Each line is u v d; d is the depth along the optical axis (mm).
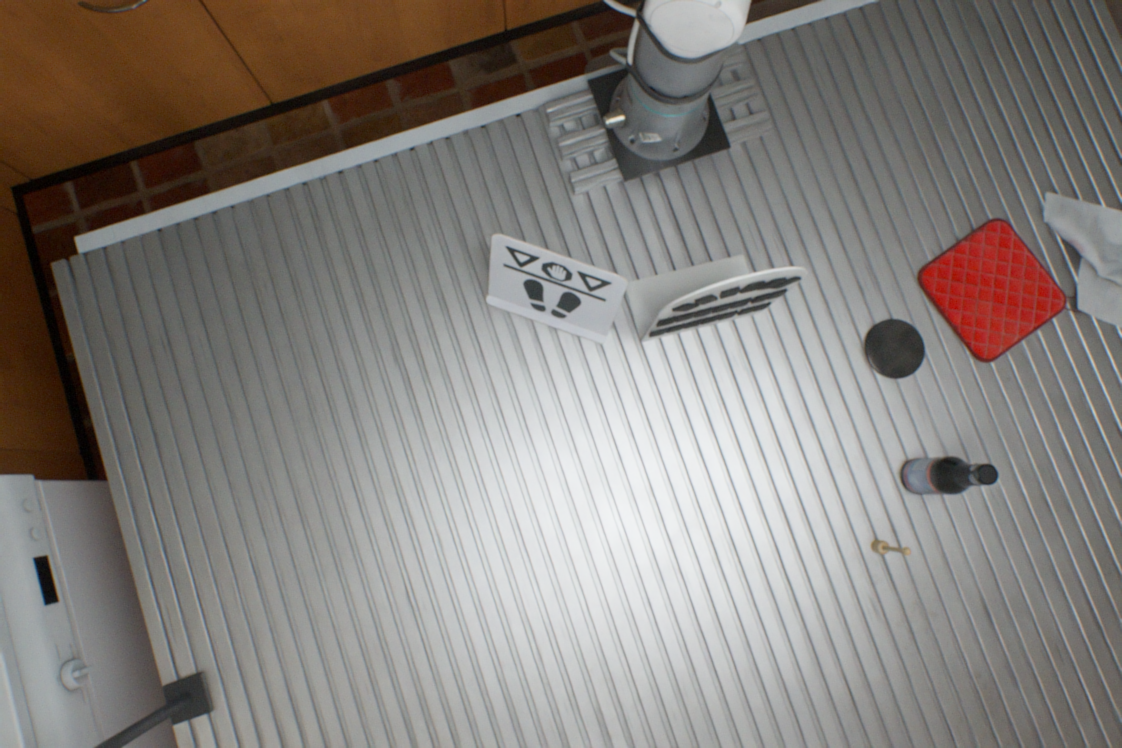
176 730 1204
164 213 1310
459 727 1209
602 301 1178
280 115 2096
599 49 2130
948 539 1253
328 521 1247
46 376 1796
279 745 1203
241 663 1229
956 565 1248
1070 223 1298
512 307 1275
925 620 1249
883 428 1275
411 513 1249
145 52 1615
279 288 1294
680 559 1245
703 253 1309
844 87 1349
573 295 1190
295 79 1878
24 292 1821
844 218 1319
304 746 1208
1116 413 1282
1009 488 1265
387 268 1300
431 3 1773
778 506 1269
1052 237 1331
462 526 1248
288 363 1277
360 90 2108
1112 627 1239
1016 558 1251
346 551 1241
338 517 1247
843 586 1242
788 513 1256
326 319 1300
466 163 1324
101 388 1278
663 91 1109
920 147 1340
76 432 1936
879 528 1254
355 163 1325
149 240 1301
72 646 1230
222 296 1290
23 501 1231
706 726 1213
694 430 1271
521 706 1214
